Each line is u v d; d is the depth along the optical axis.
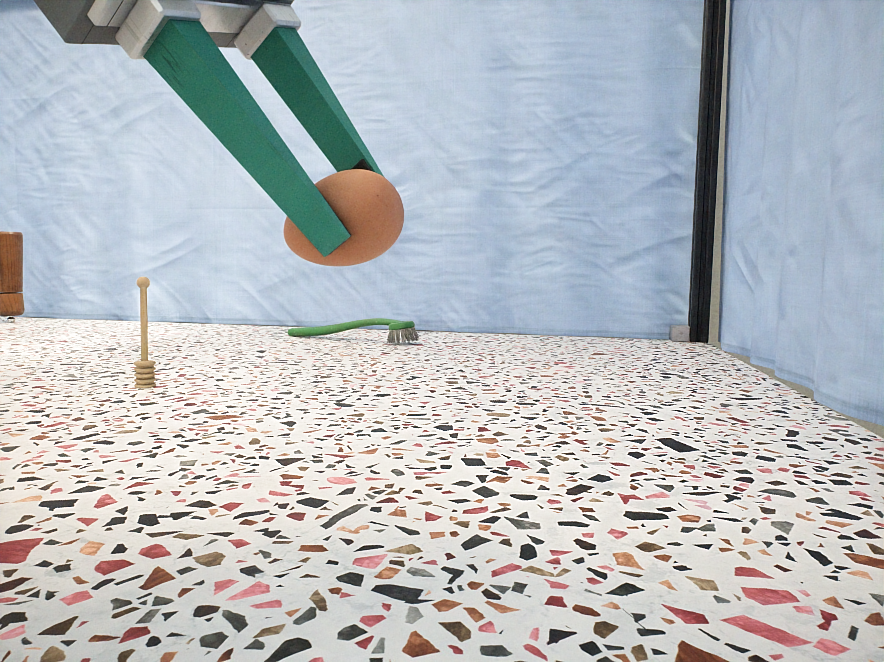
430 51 1.201
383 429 0.493
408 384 0.681
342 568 0.267
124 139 1.332
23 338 1.035
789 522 0.322
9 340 1.007
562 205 1.169
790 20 0.772
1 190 1.414
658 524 0.317
